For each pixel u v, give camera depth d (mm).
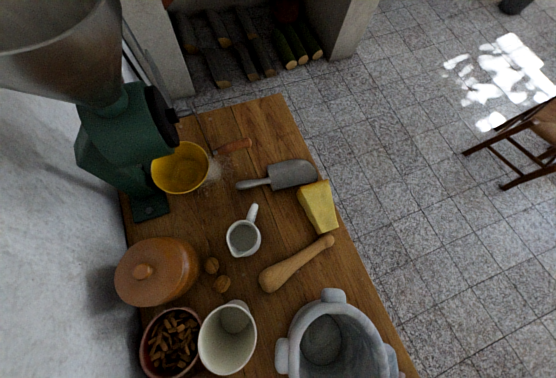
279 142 610
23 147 328
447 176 1557
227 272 487
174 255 364
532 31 2149
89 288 351
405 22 2071
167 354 417
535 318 1294
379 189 1474
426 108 1751
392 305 1241
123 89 271
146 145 300
